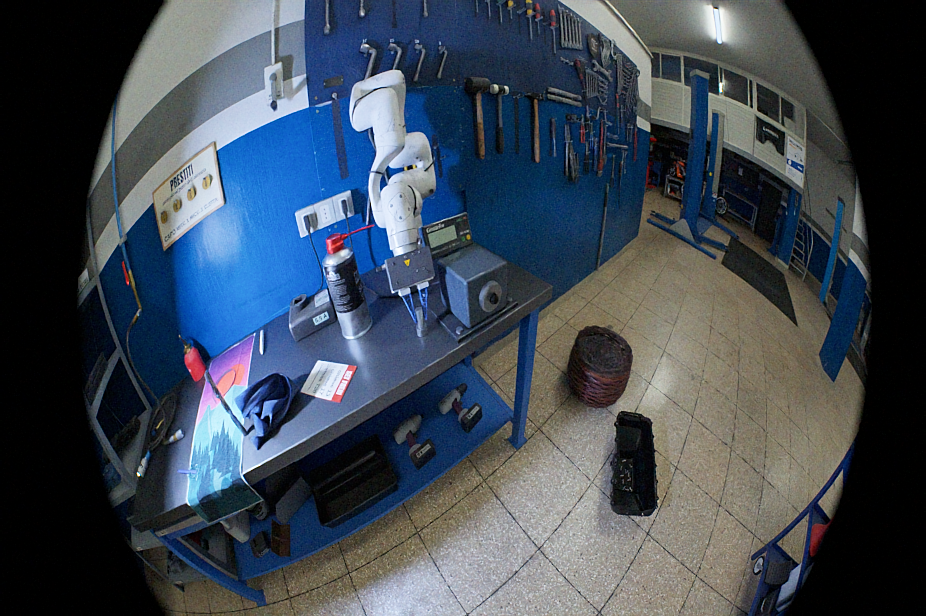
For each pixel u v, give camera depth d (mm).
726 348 1461
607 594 608
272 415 412
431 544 877
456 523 952
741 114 2700
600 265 2438
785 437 621
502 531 913
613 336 1371
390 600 668
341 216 802
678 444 1033
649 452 955
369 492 897
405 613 632
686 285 2257
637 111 2019
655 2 2079
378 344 636
